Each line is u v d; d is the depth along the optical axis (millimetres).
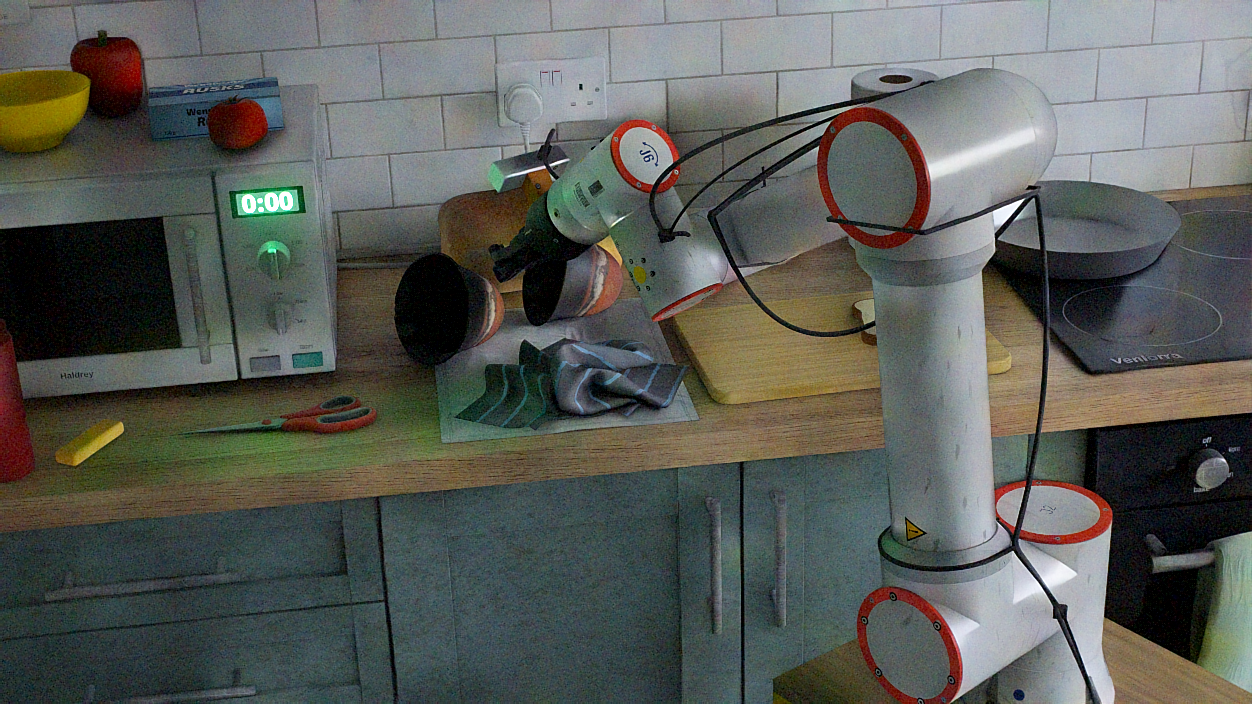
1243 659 2109
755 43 2461
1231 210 2532
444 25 2393
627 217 1827
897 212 1473
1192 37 2545
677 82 2467
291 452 1975
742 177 2535
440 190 2482
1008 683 1737
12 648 2004
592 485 2023
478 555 2047
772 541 2084
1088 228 2477
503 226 2303
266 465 1949
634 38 2435
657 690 2153
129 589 1945
